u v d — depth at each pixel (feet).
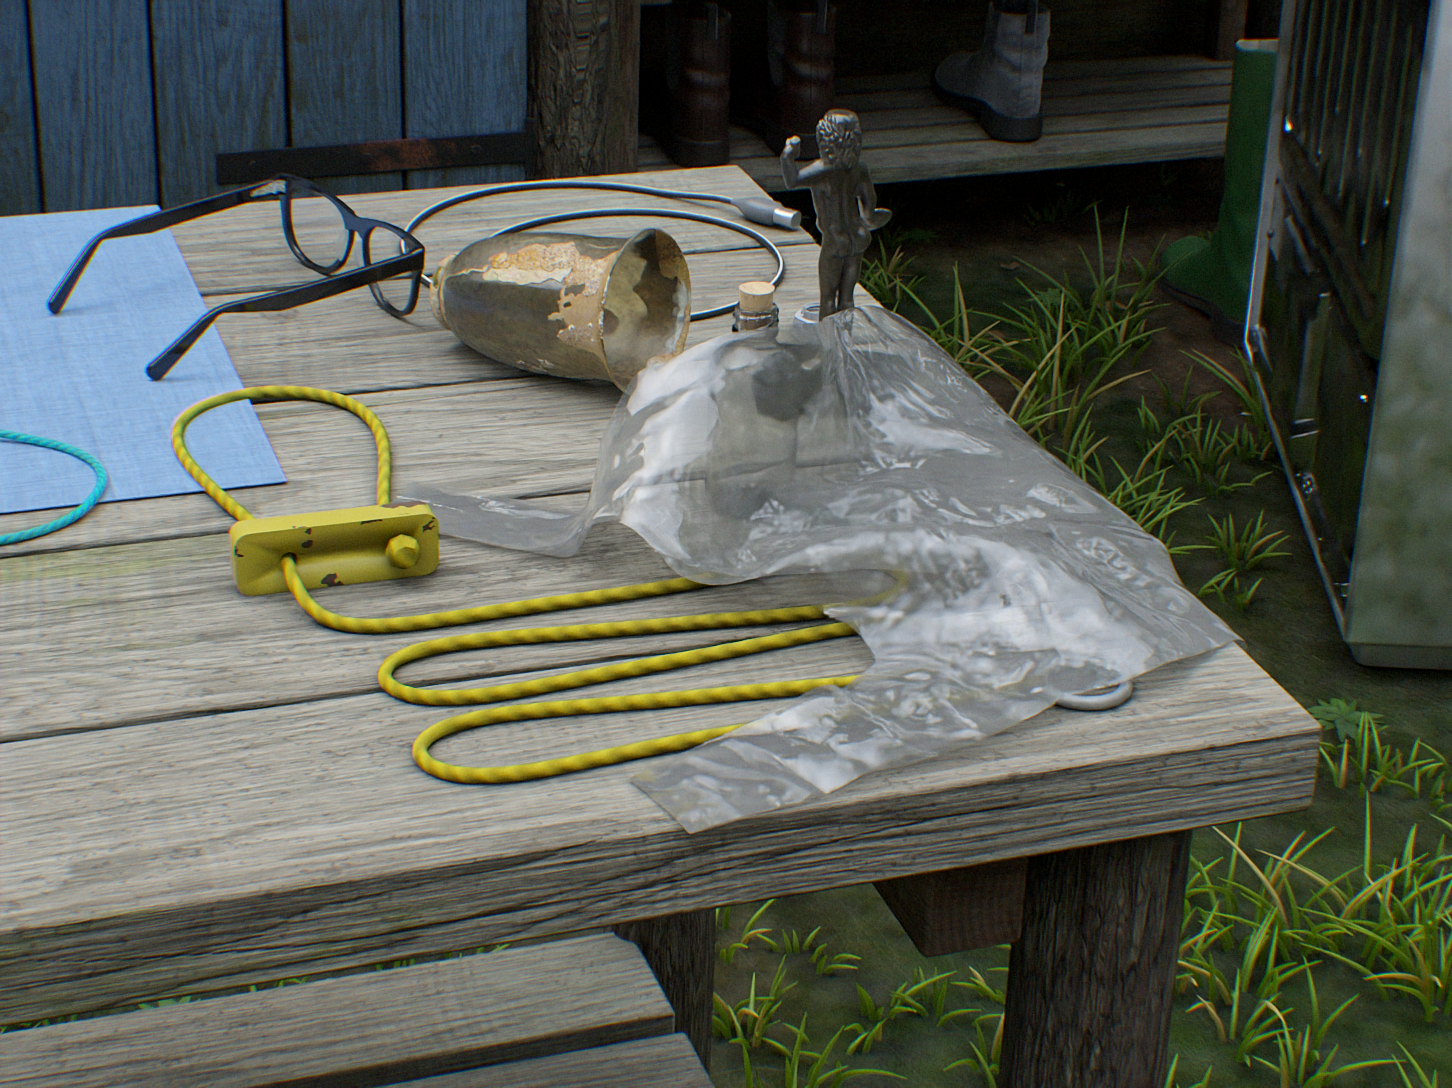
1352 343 9.009
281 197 4.886
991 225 12.480
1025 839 3.470
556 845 3.245
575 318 4.322
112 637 3.648
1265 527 9.774
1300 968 7.076
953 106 12.414
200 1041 5.480
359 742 3.428
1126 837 3.523
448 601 3.774
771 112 11.768
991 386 10.818
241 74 9.589
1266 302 10.656
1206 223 12.620
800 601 3.811
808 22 11.430
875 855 3.402
